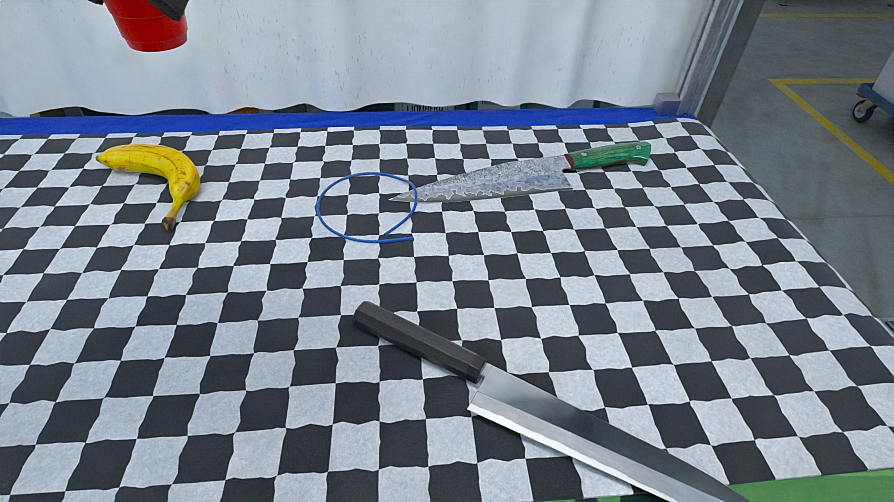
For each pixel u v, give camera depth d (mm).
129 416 426
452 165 706
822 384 466
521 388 443
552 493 391
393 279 547
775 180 2082
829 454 420
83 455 401
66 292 520
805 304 530
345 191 656
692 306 532
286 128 768
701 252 592
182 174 618
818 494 399
